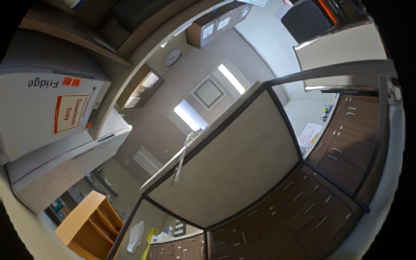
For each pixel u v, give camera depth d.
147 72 1.149
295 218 0.406
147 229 1.910
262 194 0.738
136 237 1.424
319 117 1.157
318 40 0.231
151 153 2.750
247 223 0.698
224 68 2.228
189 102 2.432
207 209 0.765
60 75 0.145
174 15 0.416
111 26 0.401
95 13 0.222
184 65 2.215
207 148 0.622
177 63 2.199
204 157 0.636
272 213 0.603
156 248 0.992
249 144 0.618
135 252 1.118
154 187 0.666
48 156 0.211
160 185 0.696
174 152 2.736
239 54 2.123
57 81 0.143
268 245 0.385
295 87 1.804
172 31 0.460
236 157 0.638
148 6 0.283
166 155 2.759
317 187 0.417
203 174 0.667
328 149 0.489
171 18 0.428
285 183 0.722
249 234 0.585
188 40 1.602
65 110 0.260
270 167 0.666
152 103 2.428
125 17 0.291
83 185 1.392
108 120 0.987
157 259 0.759
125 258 0.826
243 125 0.589
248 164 0.653
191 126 2.582
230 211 0.781
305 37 0.475
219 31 1.394
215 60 2.182
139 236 1.530
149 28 0.400
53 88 0.138
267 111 0.567
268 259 0.276
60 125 0.259
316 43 0.262
